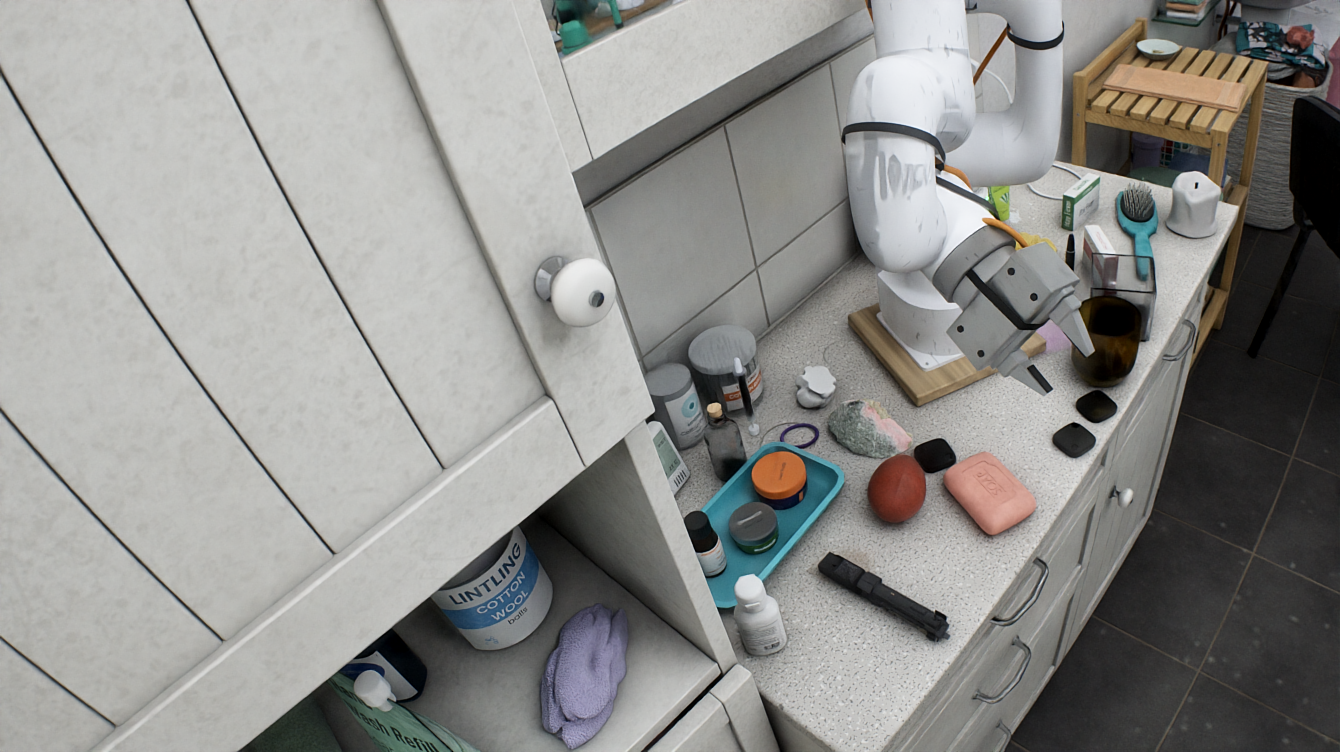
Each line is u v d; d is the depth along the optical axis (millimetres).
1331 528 1396
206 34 226
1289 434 1616
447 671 665
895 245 587
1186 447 1689
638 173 824
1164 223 1030
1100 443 771
